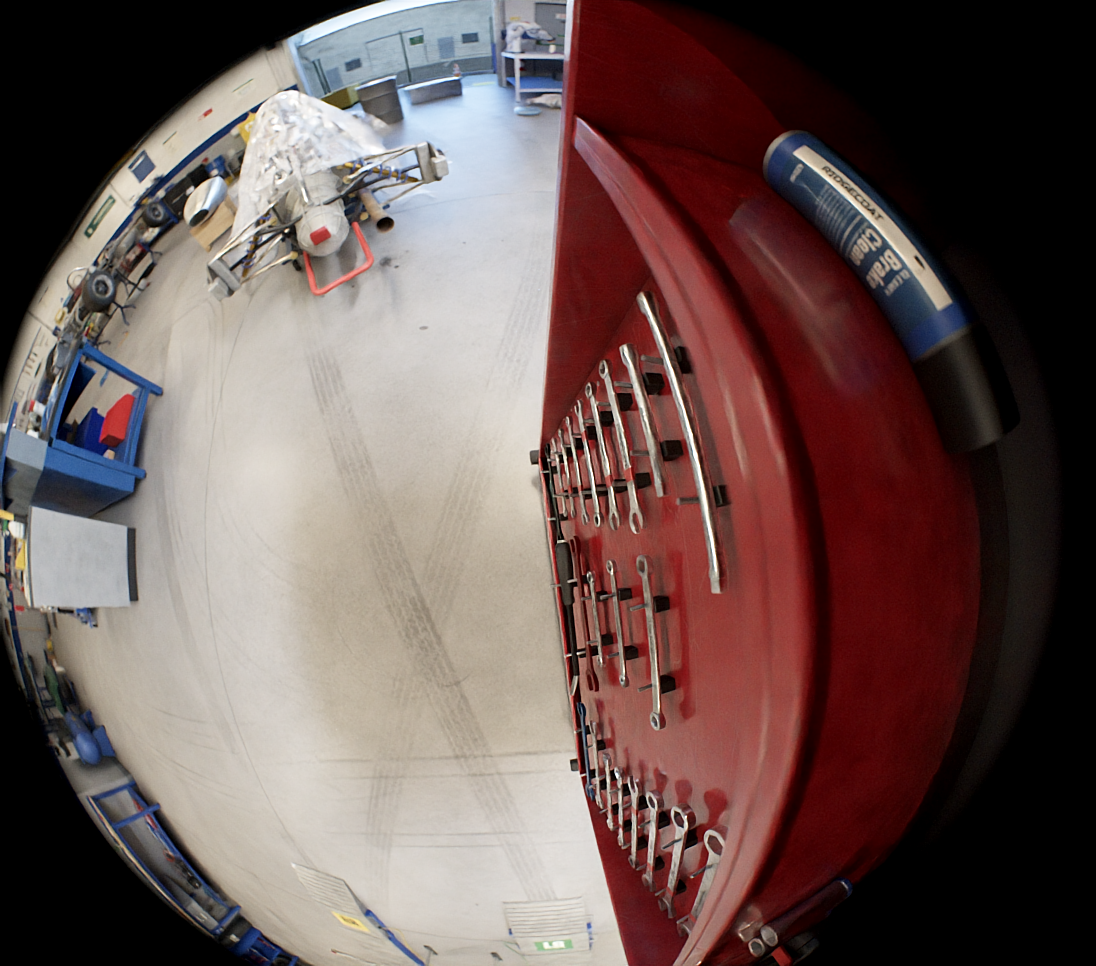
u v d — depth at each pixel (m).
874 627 0.068
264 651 0.955
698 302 0.078
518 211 1.274
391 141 1.567
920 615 0.067
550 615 0.991
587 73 0.062
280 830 0.785
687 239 0.073
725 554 0.229
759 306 0.085
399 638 0.977
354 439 1.077
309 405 1.102
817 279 0.091
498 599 0.998
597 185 0.159
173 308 1.299
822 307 0.088
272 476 1.059
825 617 0.070
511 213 1.271
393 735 0.921
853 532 0.073
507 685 0.956
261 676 0.938
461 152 1.442
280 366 1.137
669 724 0.308
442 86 1.703
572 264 0.246
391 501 1.044
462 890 0.774
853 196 0.051
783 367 0.081
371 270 1.213
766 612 0.071
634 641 0.401
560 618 0.798
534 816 0.869
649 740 0.353
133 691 0.846
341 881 0.730
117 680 0.838
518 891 0.779
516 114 1.644
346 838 0.814
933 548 0.072
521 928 0.666
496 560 1.016
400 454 1.067
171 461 1.079
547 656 0.971
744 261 0.089
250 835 0.744
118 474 0.830
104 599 0.675
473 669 0.964
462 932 0.680
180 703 0.879
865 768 0.057
